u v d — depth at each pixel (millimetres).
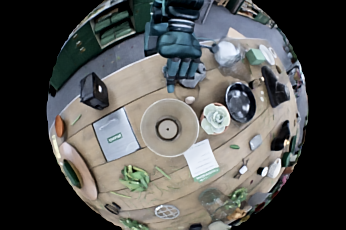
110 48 1422
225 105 438
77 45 814
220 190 418
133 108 439
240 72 537
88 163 363
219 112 369
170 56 225
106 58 1383
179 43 210
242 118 468
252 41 628
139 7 925
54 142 308
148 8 1020
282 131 478
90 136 391
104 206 300
